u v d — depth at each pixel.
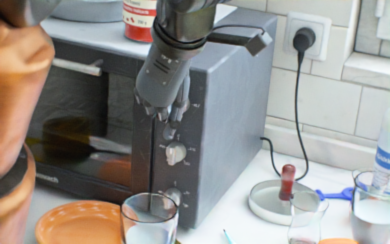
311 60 1.435
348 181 1.421
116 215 1.223
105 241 1.165
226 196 1.336
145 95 0.899
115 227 1.206
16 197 0.497
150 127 1.157
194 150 1.144
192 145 1.142
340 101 1.440
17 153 0.503
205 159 1.160
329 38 1.404
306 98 1.465
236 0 1.448
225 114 1.204
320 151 1.468
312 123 1.479
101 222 1.216
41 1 0.439
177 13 0.806
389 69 1.403
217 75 1.123
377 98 1.410
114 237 1.178
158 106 0.901
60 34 1.181
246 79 1.270
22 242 0.540
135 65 1.128
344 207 1.333
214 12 0.837
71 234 1.175
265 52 1.344
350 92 1.426
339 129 1.462
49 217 1.194
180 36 0.823
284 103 1.487
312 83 1.449
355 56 1.456
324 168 1.461
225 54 1.155
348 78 1.418
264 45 0.837
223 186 1.285
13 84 0.446
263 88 1.386
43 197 1.287
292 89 1.470
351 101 1.432
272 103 1.497
